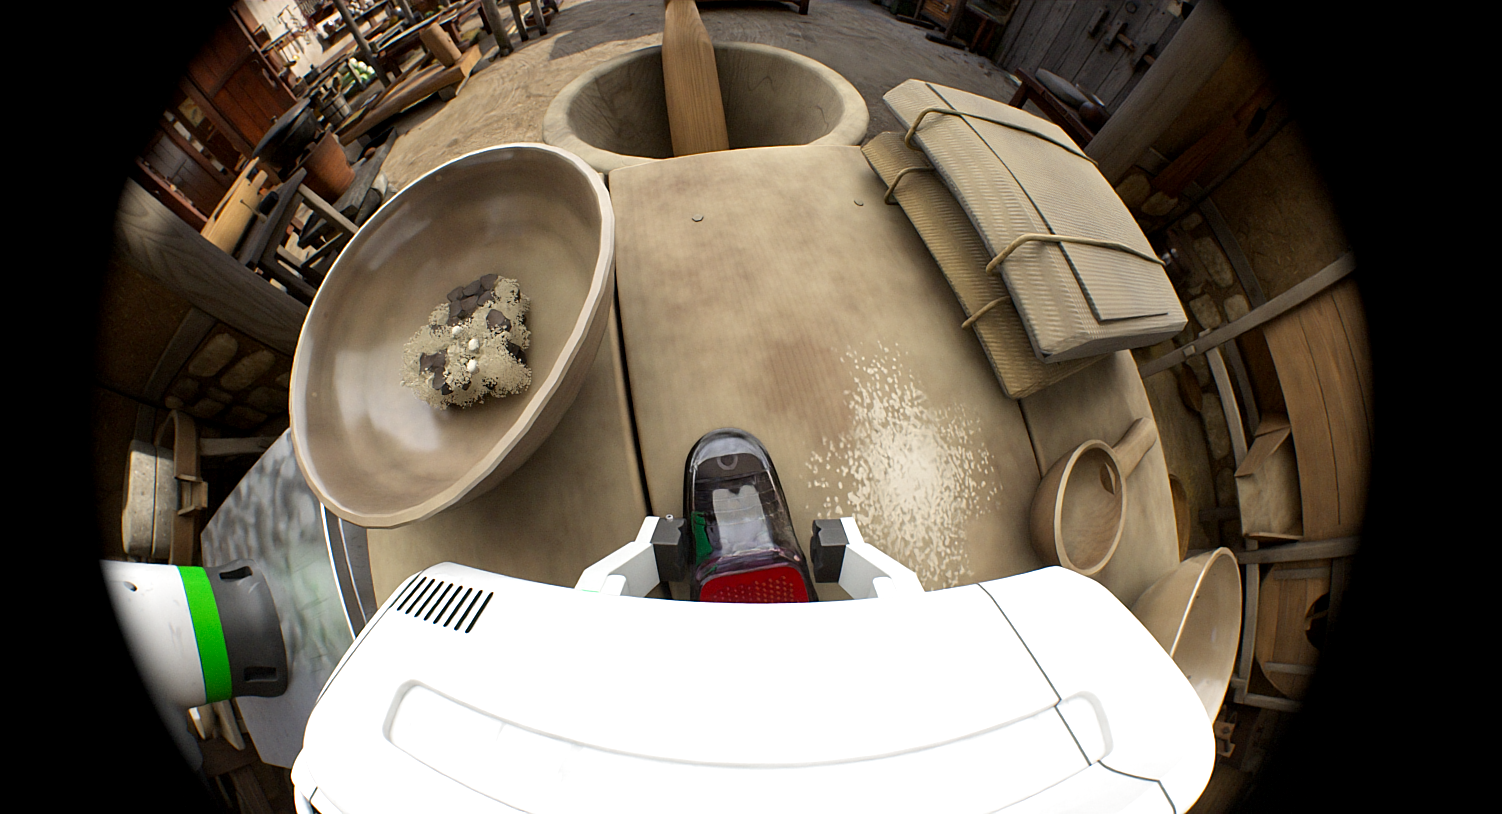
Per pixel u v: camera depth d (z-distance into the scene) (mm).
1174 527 133
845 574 106
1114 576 127
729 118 432
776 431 148
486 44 1592
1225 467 657
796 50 1335
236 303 303
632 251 172
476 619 62
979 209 118
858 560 100
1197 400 785
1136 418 156
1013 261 110
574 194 117
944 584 131
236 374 427
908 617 65
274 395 606
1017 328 132
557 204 128
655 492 141
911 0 1646
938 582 131
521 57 1388
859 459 146
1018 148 118
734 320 162
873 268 173
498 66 1370
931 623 62
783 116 394
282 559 149
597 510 138
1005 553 134
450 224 131
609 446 145
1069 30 887
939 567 133
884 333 162
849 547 103
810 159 198
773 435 148
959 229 146
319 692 120
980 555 134
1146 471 145
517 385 138
